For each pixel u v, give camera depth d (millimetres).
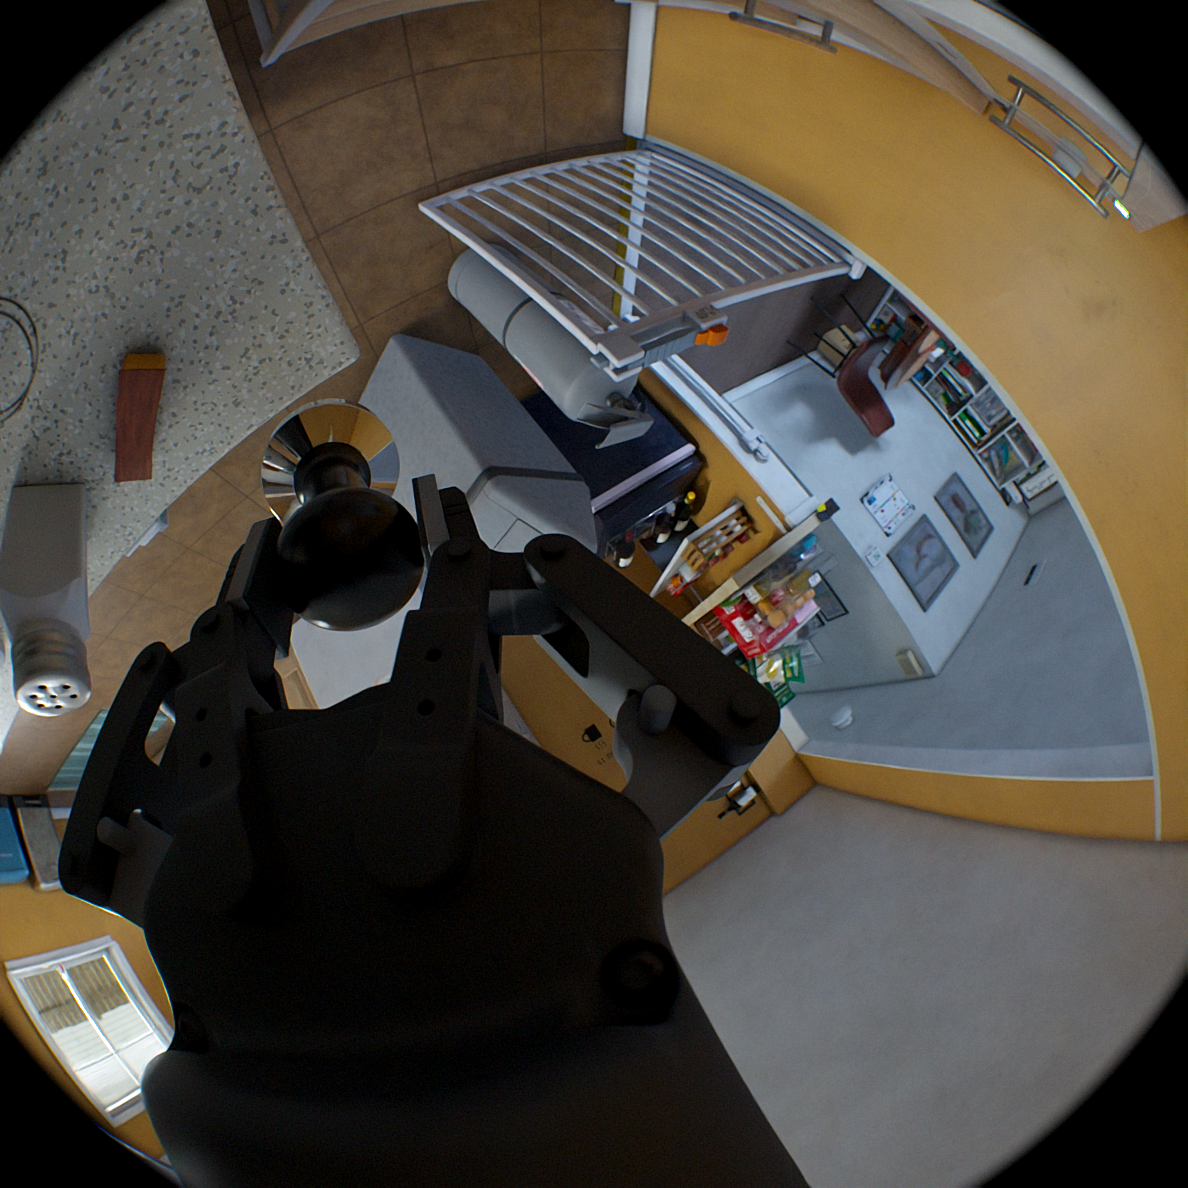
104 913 1035
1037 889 518
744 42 308
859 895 1151
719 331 538
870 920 989
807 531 1255
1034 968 318
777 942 1213
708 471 1587
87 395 81
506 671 2532
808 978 925
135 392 92
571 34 394
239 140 54
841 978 830
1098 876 340
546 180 713
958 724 1570
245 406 152
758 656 1778
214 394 134
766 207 693
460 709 54
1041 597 1636
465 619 65
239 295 108
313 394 1009
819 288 2010
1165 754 239
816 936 1105
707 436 1454
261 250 98
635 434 829
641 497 1489
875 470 2560
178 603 1204
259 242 95
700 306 544
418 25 264
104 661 1032
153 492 143
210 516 1059
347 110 392
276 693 80
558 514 941
